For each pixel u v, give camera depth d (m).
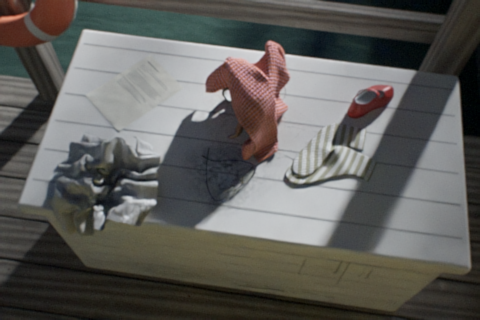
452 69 1.558
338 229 1.220
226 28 2.975
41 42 1.573
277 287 1.613
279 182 1.275
